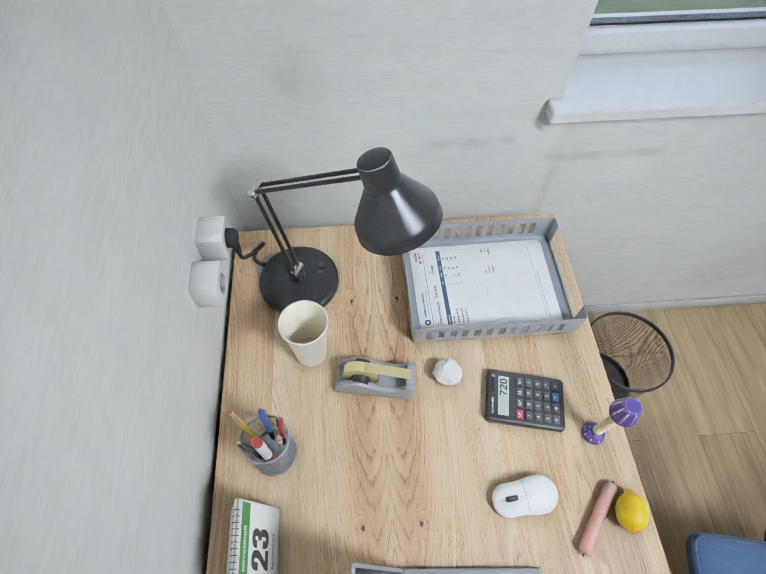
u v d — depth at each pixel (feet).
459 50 3.049
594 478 2.923
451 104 3.387
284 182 2.730
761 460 5.300
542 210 4.436
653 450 5.350
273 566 2.633
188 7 2.711
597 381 3.229
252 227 4.338
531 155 3.850
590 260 5.203
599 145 3.814
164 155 2.575
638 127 3.688
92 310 1.790
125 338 2.026
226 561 2.698
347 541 2.749
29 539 1.389
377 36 2.933
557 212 4.477
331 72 3.112
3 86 1.398
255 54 2.972
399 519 2.807
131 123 2.207
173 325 2.554
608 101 3.392
